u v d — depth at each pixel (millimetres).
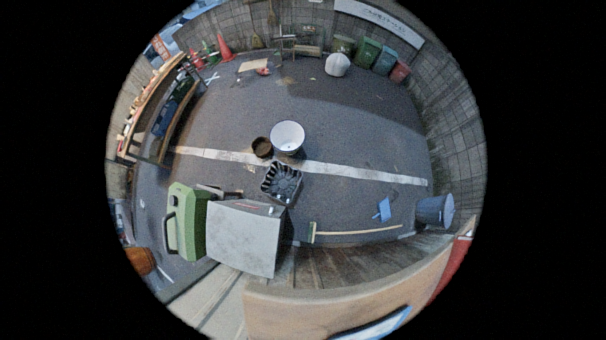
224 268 388
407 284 63
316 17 929
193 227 404
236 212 464
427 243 511
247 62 1510
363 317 54
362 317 54
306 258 685
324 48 1605
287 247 842
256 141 1049
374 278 369
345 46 1175
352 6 503
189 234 377
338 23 963
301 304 71
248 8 665
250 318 58
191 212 414
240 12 712
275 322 58
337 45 1222
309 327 55
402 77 1263
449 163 704
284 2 636
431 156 1090
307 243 896
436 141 964
